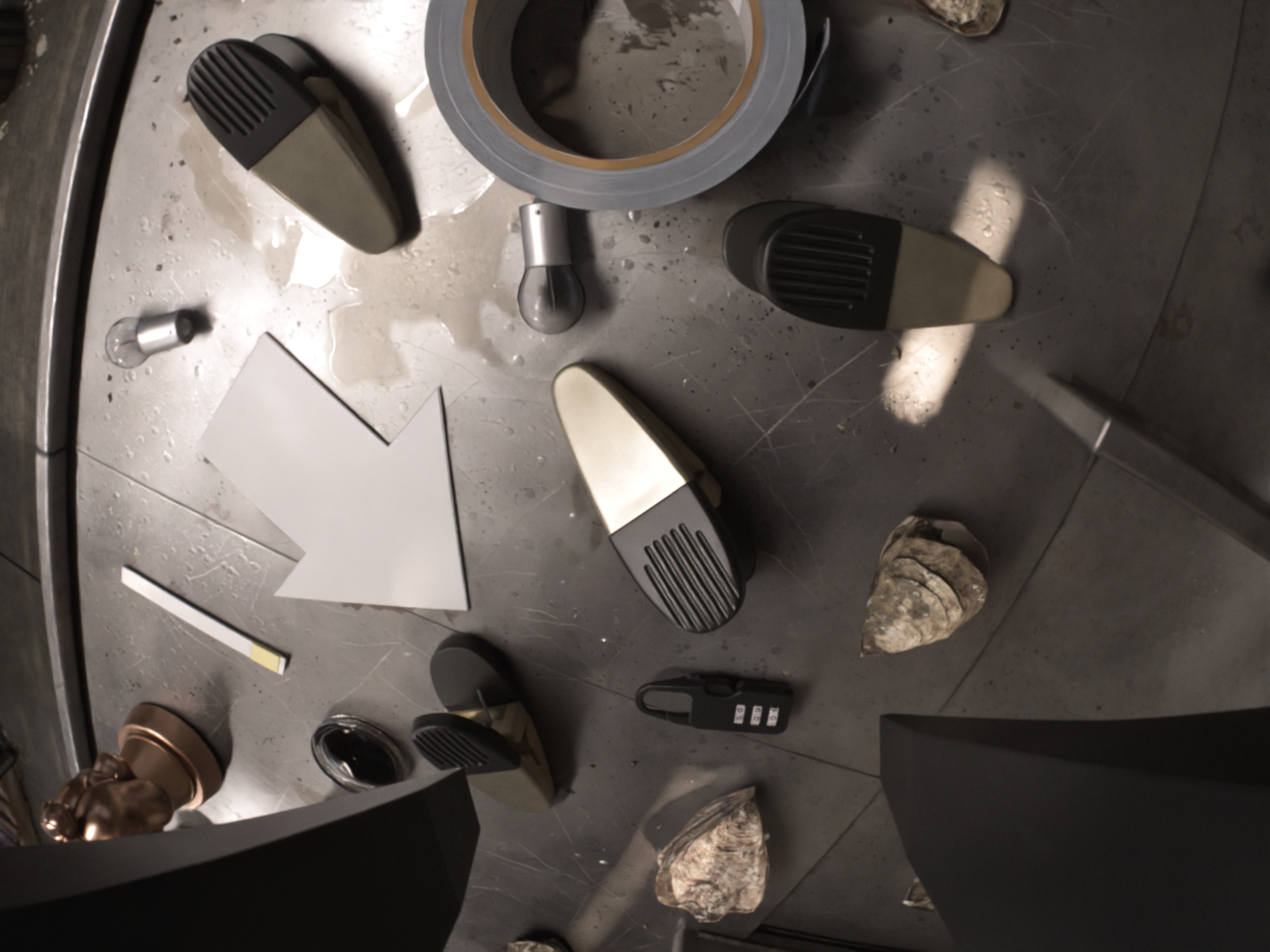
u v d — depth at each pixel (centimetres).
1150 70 19.7
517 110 23.0
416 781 8.5
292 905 5.4
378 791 7.9
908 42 21.6
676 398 27.6
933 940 39.1
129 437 32.1
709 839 32.1
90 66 23.9
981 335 24.9
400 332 28.2
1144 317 23.3
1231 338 23.9
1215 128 19.7
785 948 38.2
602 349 27.3
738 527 27.8
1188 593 28.4
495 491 30.0
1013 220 23.2
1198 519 27.0
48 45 110.6
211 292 28.8
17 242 128.2
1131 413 24.4
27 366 138.9
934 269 22.0
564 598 31.3
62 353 29.9
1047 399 24.2
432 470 29.8
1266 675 29.0
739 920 37.7
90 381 31.4
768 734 32.3
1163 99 20.0
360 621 33.4
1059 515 26.7
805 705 31.5
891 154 23.2
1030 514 26.9
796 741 32.3
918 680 30.3
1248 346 23.8
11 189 123.8
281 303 28.5
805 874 35.6
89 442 32.7
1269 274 22.4
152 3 24.3
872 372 26.1
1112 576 28.8
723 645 31.0
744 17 20.4
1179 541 27.6
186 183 27.2
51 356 29.3
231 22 24.4
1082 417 21.4
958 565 24.3
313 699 35.8
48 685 178.7
